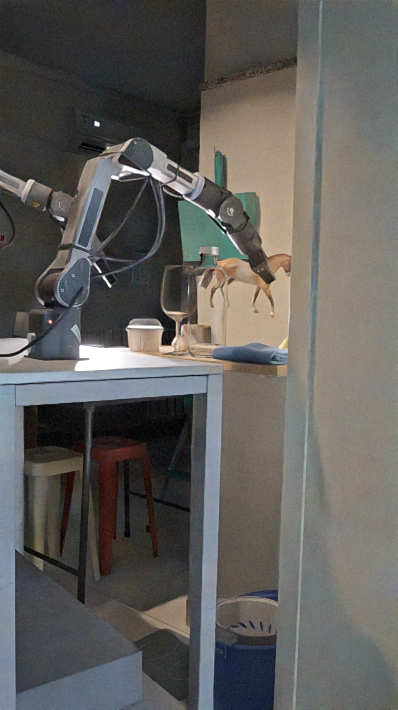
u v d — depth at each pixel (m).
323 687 1.176
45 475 2.129
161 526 2.877
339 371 1.135
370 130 1.079
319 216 1.151
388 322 1.071
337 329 1.135
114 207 5.313
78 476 3.691
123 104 5.309
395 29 1.042
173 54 4.408
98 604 2.095
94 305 5.226
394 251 1.059
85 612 1.359
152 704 1.207
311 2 1.136
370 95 1.077
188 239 1.868
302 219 1.165
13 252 4.640
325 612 1.169
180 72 4.746
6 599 0.905
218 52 1.892
